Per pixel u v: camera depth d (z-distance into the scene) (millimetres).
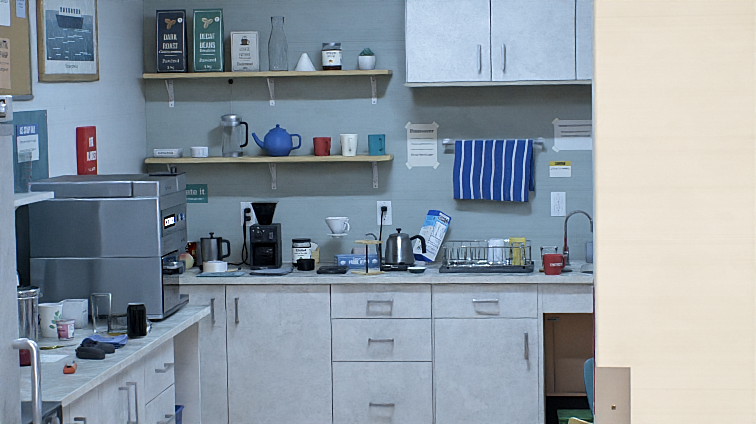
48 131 7017
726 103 2556
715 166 2564
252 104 8528
